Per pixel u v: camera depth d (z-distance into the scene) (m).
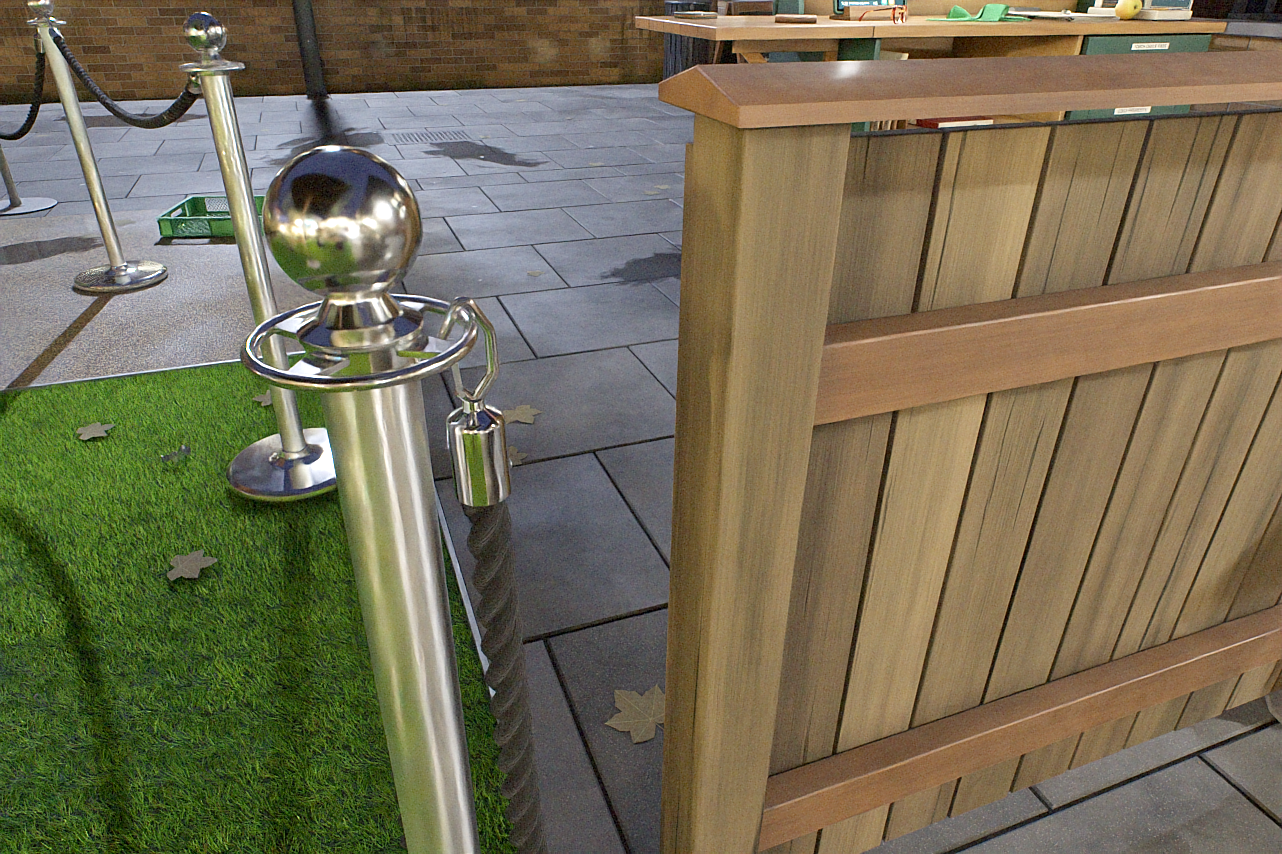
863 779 0.923
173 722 1.323
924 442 0.767
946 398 0.696
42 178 4.691
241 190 1.655
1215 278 0.776
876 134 0.603
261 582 1.623
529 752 0.589
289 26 7.778
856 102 0.486
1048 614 0.978
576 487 1.933
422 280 3.214
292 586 1.617
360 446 0.420
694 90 0.509
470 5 8.246
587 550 1.722
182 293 3.056
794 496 0.632
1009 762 1.110
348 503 0.442
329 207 0.356
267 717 1.328
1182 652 1.096
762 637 0.693
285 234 0.361
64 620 1.530
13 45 7.120
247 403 2.290
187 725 1.324
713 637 0.671
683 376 0.640
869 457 0.750
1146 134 0.701
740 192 0.501
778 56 2.659
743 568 0.647
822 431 0.715
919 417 0.750
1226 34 4.187
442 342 0.410
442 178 4.805
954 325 0.665
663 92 0.553
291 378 0.370
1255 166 0.760
